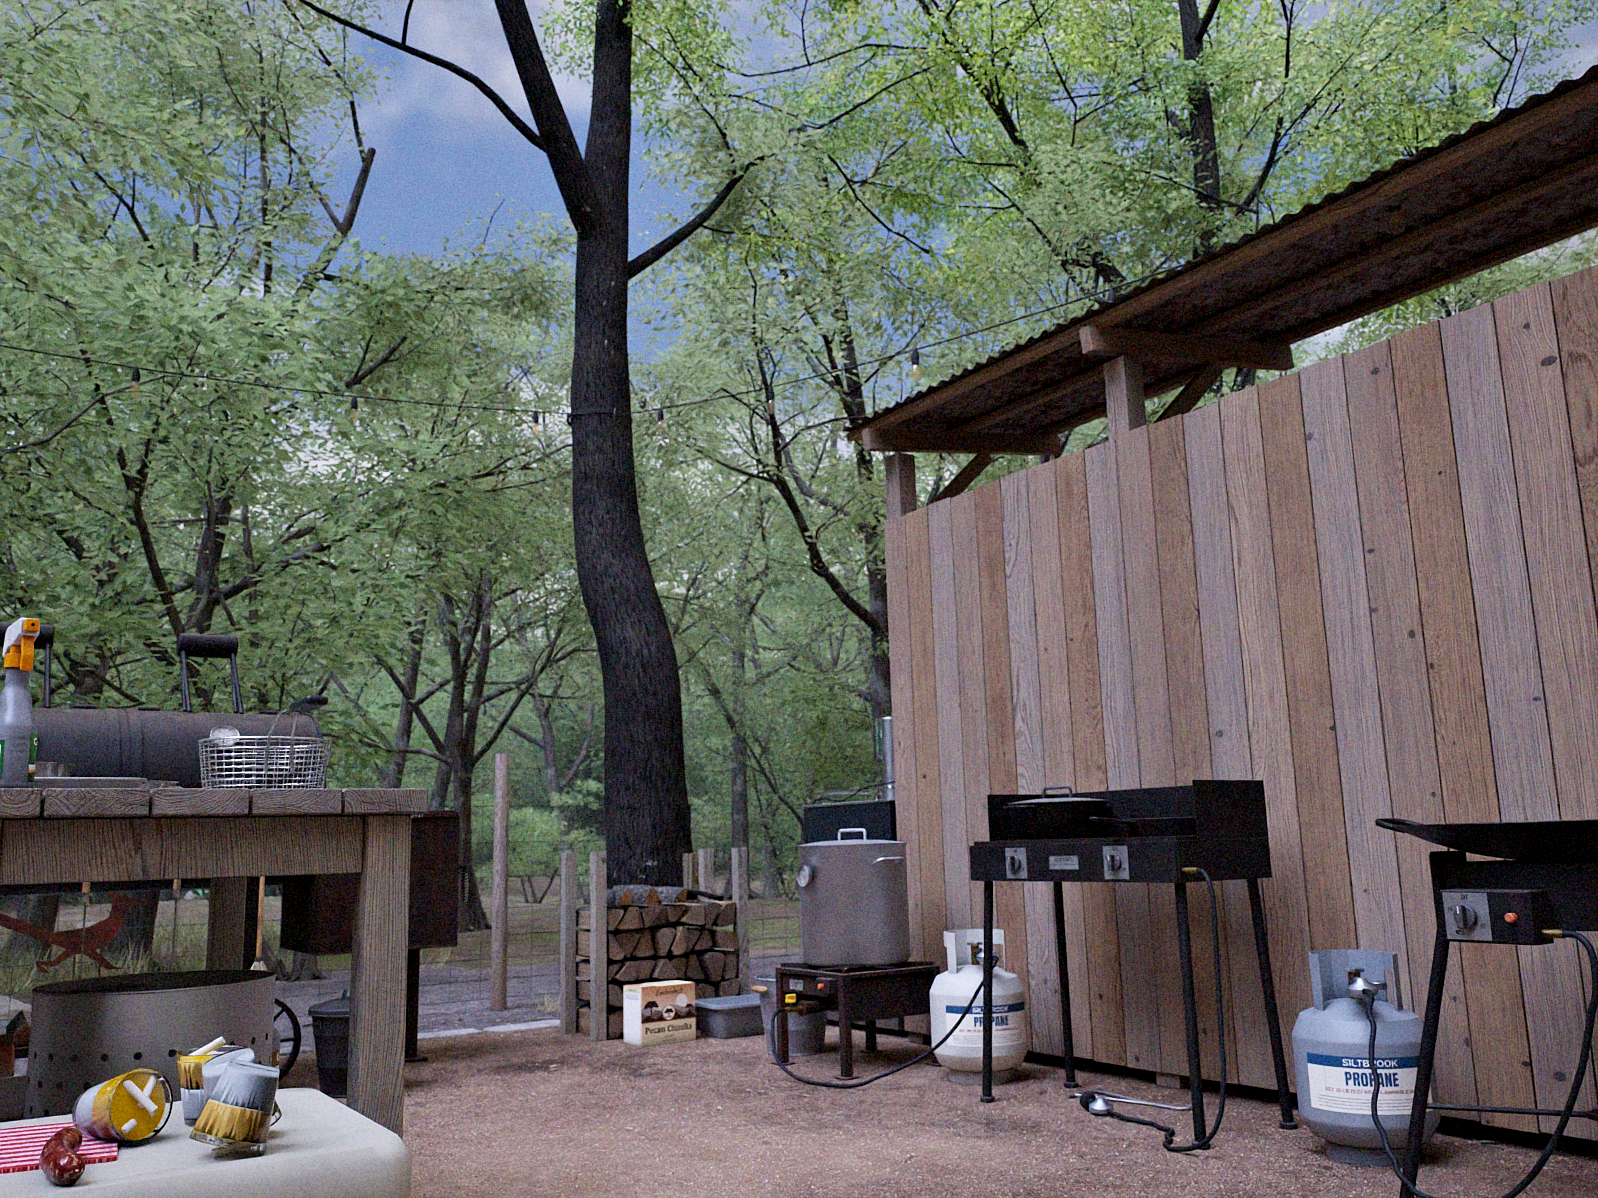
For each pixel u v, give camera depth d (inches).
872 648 401.09
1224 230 358.90
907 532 202.33
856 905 171.89
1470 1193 105.39
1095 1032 162.29
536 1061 184.85
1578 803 116.86
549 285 446.14
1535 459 122.45
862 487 355.23
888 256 384.28
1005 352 180.34
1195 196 368.81
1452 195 143.03
